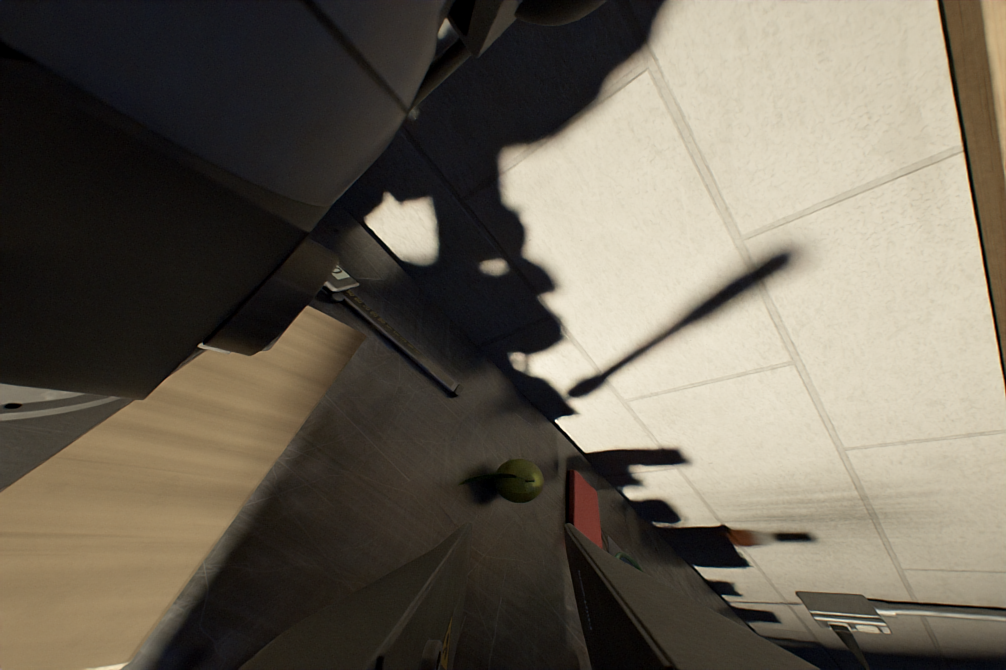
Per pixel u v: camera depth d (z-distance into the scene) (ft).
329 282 0.714
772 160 0.748
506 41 0.738
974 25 0.543
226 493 0.365
